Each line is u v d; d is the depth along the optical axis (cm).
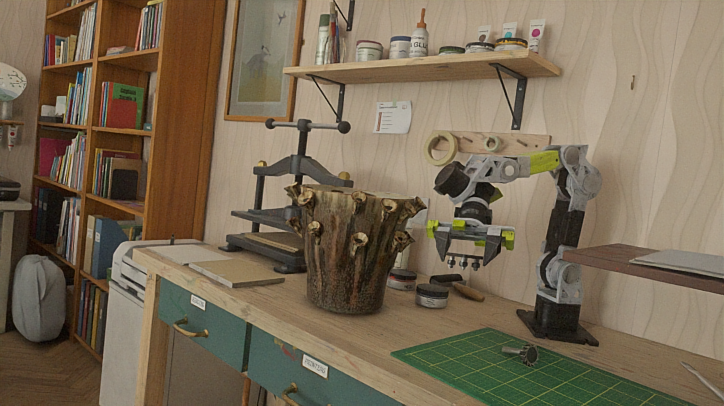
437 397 67.6
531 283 125.4
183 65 216.1
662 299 105.8
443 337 92.3
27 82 326.1
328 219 94.3
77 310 267.6
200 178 228.6
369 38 166.8
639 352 97.2
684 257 75.7
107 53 258.0
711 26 101.7
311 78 169.7
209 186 233.0
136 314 178.7
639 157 109.8
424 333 93.3
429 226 93.6
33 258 270.8
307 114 187.0
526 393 71.0
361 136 167.6
